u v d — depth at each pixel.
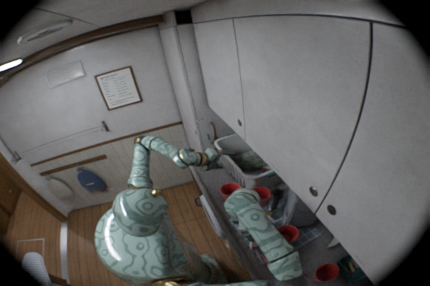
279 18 0.359
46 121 1.443
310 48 0.332
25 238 1.683
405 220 0.219
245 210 0.465
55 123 1.491
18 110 1.260
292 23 0.334
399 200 0.236
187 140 2.084
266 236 0.413
